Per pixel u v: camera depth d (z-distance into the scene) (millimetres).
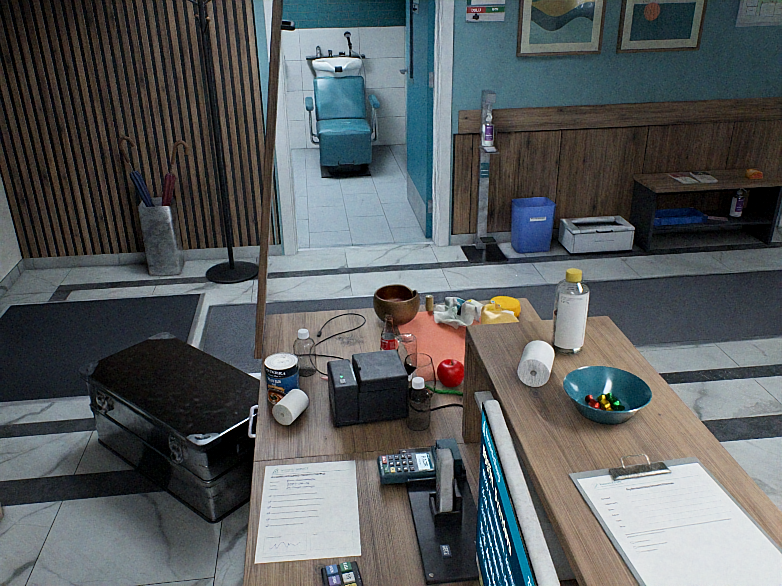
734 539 1024
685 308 4027
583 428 1273
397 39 7273
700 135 4854
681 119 4779
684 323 3867
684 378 3371
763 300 4107
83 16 4107
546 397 1364
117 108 4336
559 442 1237
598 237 4729
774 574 966
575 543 1024
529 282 4392
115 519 2575
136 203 4591
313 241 5092
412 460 1619
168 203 4422
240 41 4259
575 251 4753
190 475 2511
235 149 4521
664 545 1014
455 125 4630
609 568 982
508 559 973
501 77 4536
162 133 4431
